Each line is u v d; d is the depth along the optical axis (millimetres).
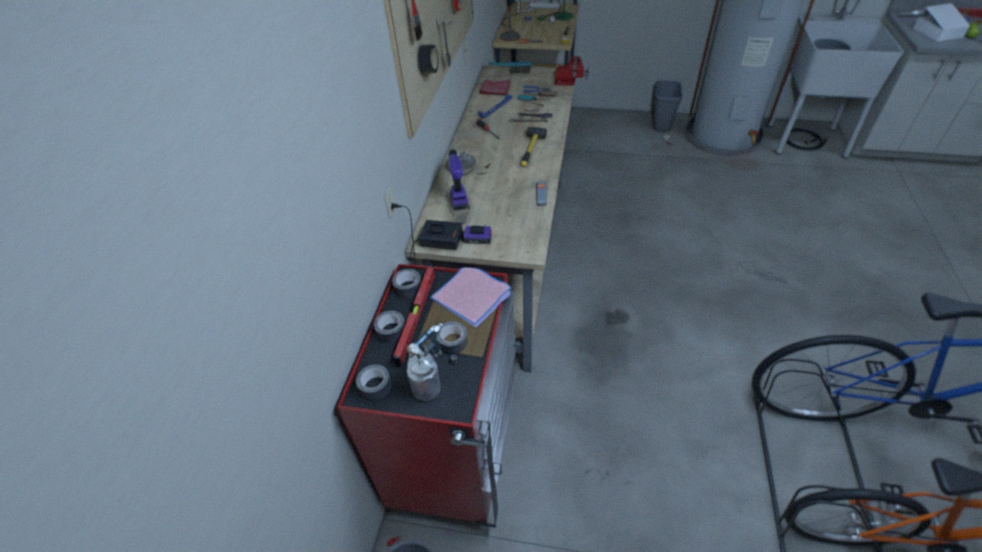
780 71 4464
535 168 2813
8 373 765
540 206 2597
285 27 1347
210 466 1227
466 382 1860
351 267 1877
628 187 4138
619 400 2875
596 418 2807
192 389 1143
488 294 2132
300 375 1597
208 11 1081
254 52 1237
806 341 2365
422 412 1786
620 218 3892
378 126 1989
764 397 2690
